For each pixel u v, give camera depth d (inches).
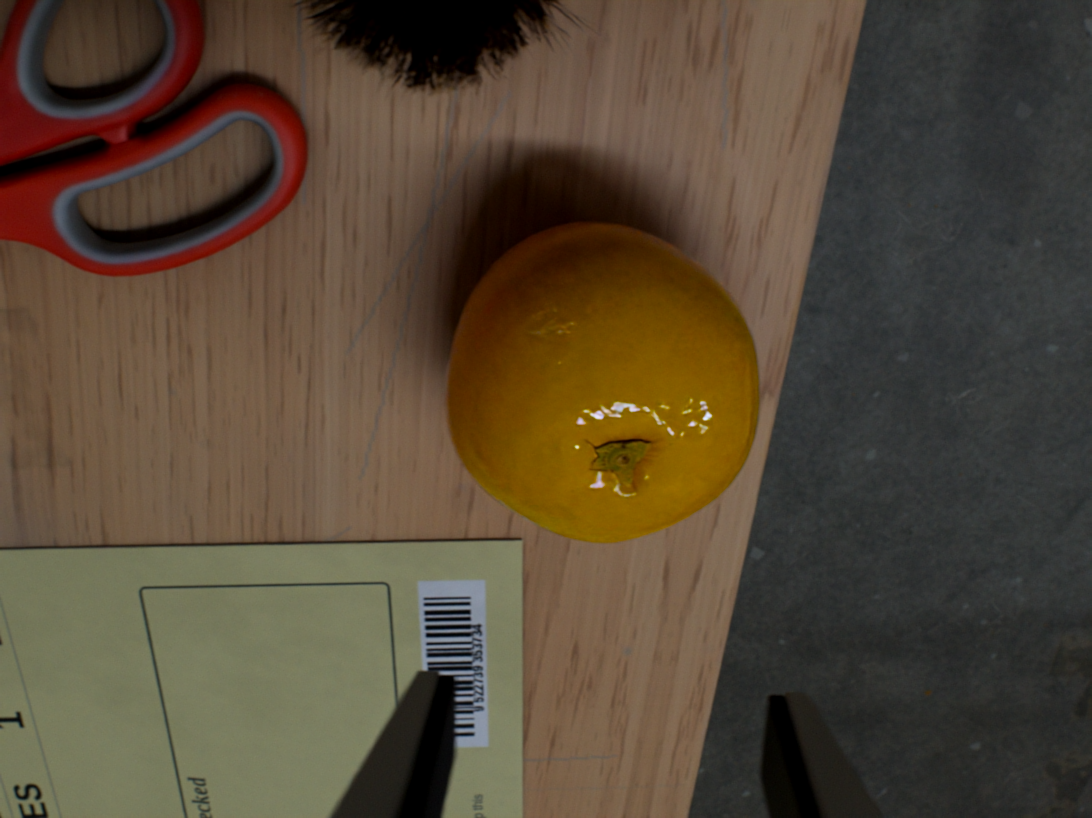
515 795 14.50
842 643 51.03
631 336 8.73
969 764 55.04
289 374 11.55
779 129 10.54
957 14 38.00
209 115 9.82
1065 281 42.88
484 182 10.67
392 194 10.69
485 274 9.76
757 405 9.65
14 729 13.62
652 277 9.00
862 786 4.15
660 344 8.77
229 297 11.12
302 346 11.40
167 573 12.61
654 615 13.25
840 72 10.31
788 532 47.96
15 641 12.98
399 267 11.04
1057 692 53.00
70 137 9.93
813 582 49.29
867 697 52.66
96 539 12.42
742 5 9.99
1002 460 46.65
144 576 12.62
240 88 9.82
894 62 38.68
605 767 14.40
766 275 11.24
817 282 42.49
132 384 11.53
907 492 47.22
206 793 14.26
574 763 14.34
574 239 9.27
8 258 10.83
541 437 8.93
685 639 13.44
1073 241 42.11
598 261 9.00
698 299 9.12
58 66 10.00
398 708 4.62
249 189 10.61
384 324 11.32
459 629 13.16
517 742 14.06
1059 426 45.97
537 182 10.69
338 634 13.13
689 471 9.18
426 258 11.01
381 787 4.05
